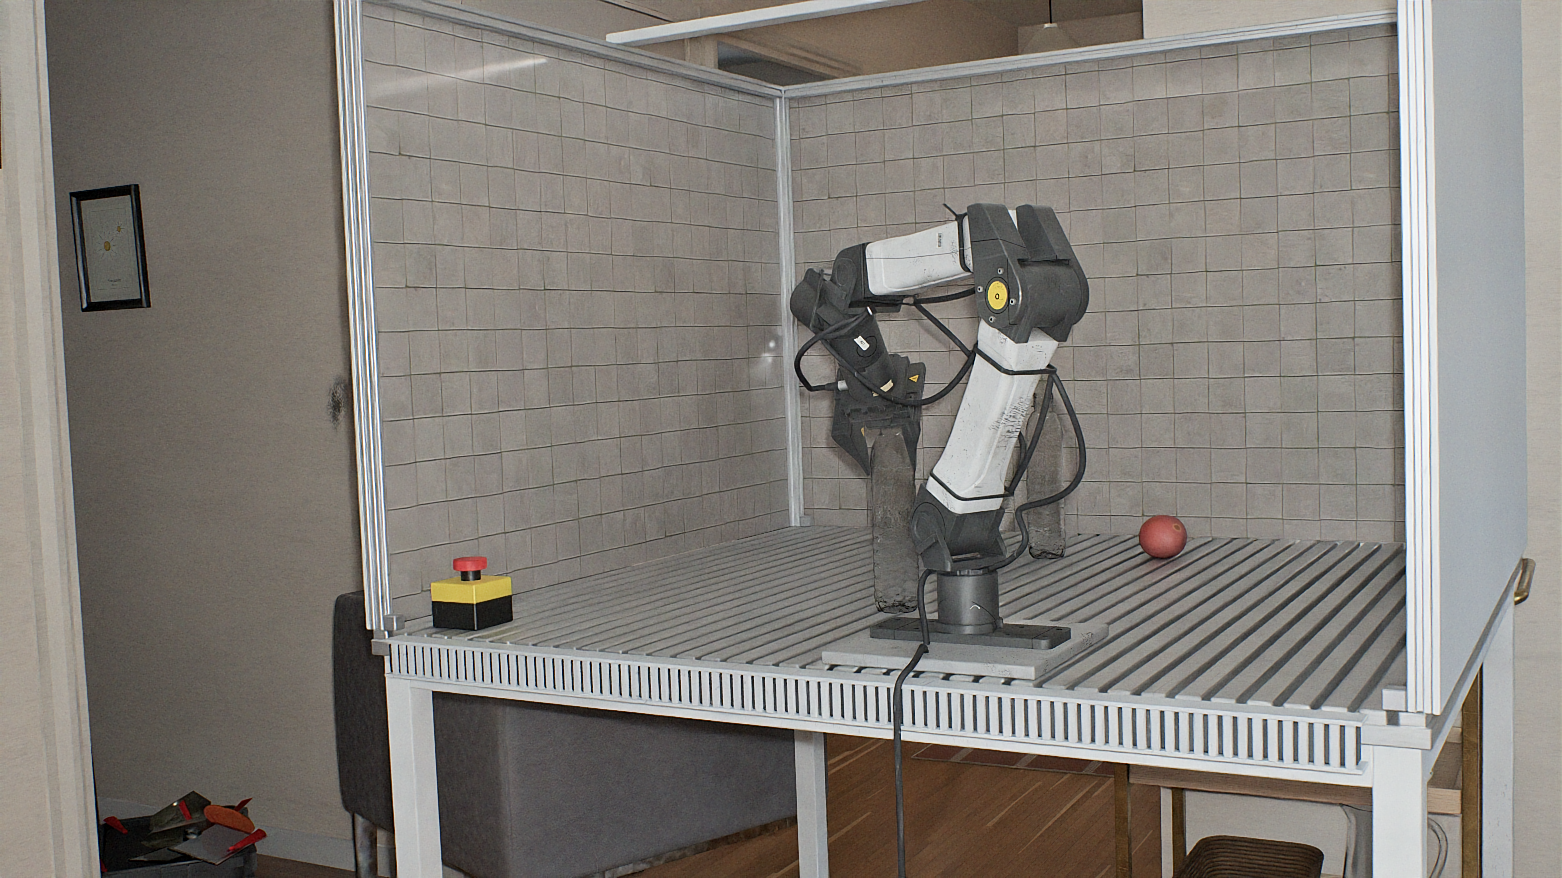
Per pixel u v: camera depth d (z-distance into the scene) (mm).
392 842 3476
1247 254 2292
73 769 2451
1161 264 2358
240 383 3597
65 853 2453
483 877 2566
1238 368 2311
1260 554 2151
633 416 2286
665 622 1793
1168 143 2338
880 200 2585
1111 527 2428
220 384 3629
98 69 3755
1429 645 1233
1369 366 2218
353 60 1765
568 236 2149
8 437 2377
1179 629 1634
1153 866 3366
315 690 3555
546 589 2077
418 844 1817
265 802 3662
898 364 1762
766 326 2627
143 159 3700
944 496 1536
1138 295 2379
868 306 1658
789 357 2676
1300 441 2274
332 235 3427
